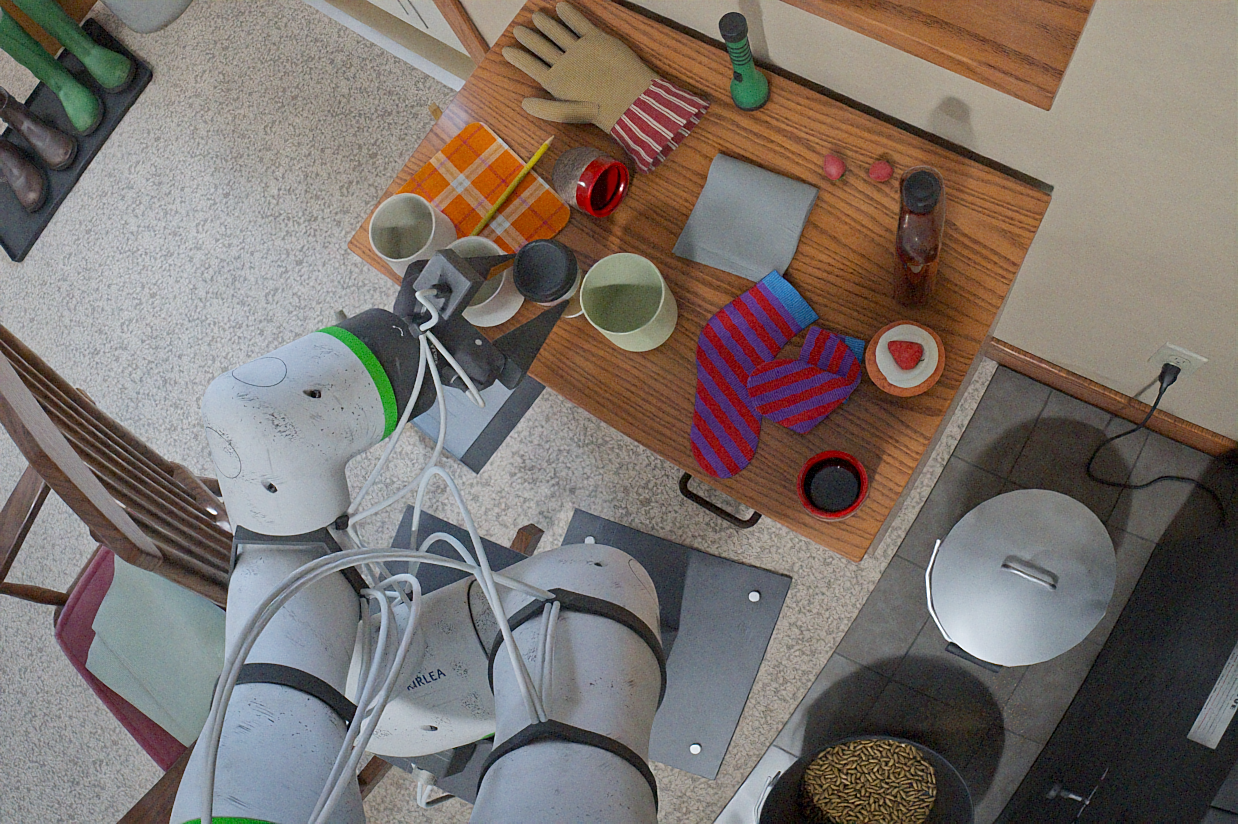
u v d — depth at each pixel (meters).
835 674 1.346
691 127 1.106
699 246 1.022
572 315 0.990
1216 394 1.235
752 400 0.920
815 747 1.274
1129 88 0.798
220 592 0.815
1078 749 1.025
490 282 1.032
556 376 0.972
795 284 0.987
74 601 1.136
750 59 1.045
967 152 1.066
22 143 2.282
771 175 1.044
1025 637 1.111
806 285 0.985
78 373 1.874
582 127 1.134
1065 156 0.951
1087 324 1.282
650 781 0.419
